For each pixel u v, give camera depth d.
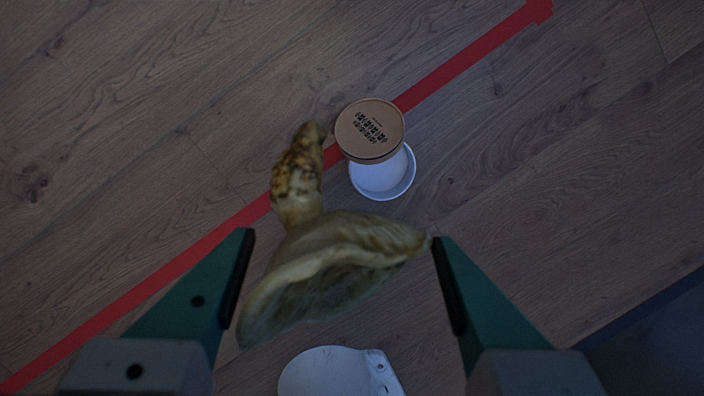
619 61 0.417
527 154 0.439
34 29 0.362
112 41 0.371
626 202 0.467
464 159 0.434
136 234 0.427
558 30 0.403
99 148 0.398
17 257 0.423
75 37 0.367
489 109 0.420
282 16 0.377
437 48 0.398
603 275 0.494
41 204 0.409
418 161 0.430
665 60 0.421
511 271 0.481
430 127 0.421
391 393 0.507
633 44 0.413
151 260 0.437
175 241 0.433
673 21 0.410
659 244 0.488
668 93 0.432
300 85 0.397
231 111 0.398
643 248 0.488
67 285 0.437
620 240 0.481
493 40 0.400
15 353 0.456
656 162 0.455
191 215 0.426
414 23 0.389
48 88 0.378
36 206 0.409
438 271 0.101
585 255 0.483
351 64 0.395
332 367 0.459
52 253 0.425
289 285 0.089
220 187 0.420
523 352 0.073
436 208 0.448
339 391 0.428
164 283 0.446
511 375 0.068
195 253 0.439
